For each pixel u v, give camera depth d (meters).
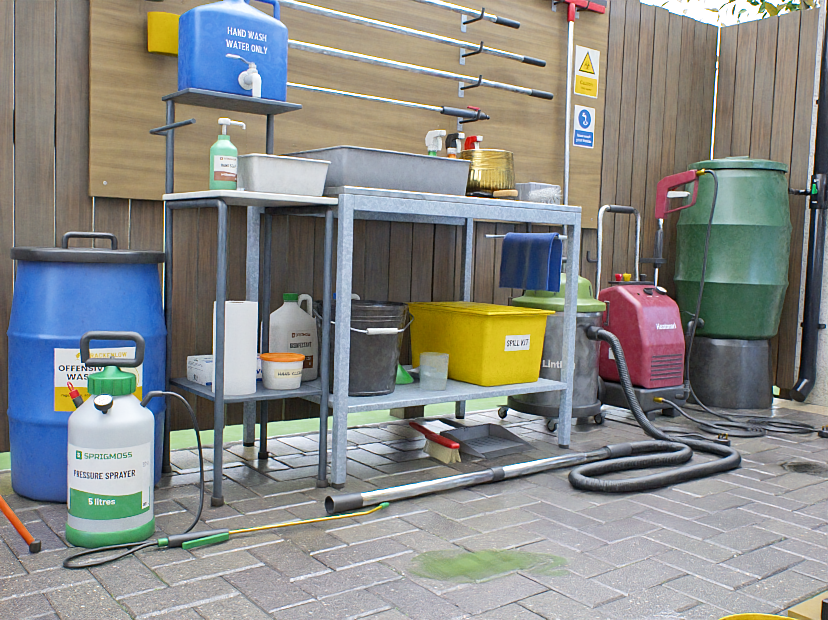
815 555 1.822
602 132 3.644
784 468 2.573
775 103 3.891
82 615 1.412
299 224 2.754
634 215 3.529
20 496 2.040
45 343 1.951
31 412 1.973
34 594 1.486
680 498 2.221
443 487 2.180
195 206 2.087
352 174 2.205
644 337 3.218
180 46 2.190
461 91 3.096
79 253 1.943
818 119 3.650
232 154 2.010
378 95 2.874
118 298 2.000
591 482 2.234
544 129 3.383
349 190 2.143
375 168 2.247
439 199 2.328
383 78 2.881
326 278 2.160
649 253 3.914
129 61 2.348
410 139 2.973
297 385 2.193
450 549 1.784
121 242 2.402
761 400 3.606
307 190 2.125
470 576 1.637
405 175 2.311
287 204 2.234
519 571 1.671
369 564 1.683
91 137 2.302
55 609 1.435
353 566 1.674
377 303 2.554
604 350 3.367
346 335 2.173
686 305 3.689
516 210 2.514
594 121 3.564
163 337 2.142
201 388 2.148
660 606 1.527
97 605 1.452
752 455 2.738
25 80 2.212
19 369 1.986
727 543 1.877
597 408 3.059
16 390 1.999
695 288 3.628
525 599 1.539
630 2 3.687
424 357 2.806
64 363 1.952
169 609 1.446
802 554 1.826
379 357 2.332
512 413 3.305
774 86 3.905
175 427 2.547
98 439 1.699
